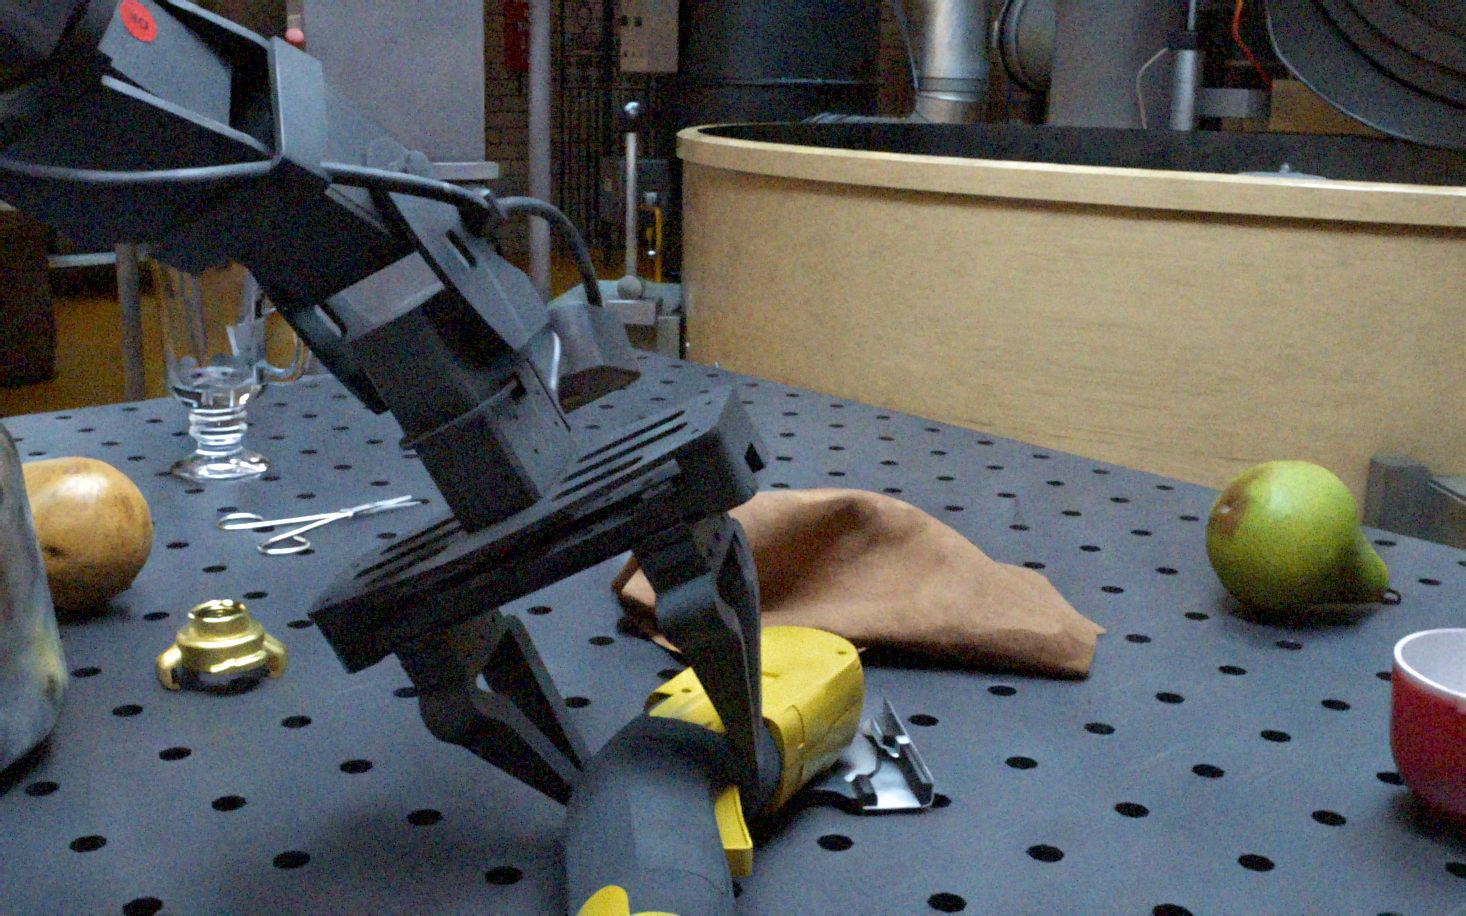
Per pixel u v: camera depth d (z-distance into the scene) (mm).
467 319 446
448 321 446
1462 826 513
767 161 1360
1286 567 707
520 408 467
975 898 478
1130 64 3364
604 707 618
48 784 539
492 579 460
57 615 703
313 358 1964
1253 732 605
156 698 614
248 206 395
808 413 1168
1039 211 1161
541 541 480
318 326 456
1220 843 515
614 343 536
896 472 999
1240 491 729
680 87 6355
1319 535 703
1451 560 835
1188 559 828
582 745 508
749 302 1433
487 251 453
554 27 8441
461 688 468
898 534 695
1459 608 756
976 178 1179
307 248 422
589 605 736
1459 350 1069
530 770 486
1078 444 1181
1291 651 694
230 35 396
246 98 407
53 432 1057
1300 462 734
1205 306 1113
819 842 516
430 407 448
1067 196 1137
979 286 1204
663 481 462
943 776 563
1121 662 678
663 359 1376
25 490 546
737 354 1465
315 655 665
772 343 1402
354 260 435
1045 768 571
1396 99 2173
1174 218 1108
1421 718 510
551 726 503
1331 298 1080
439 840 507
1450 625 731
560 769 489
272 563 787
